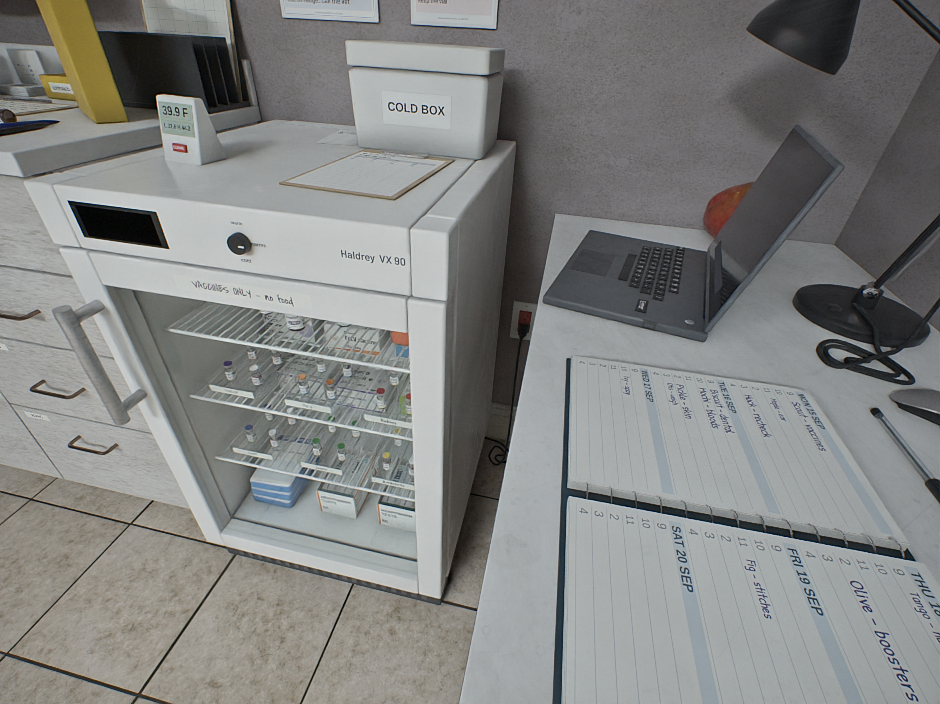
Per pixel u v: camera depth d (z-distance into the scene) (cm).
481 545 116.7
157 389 76.6
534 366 55.0
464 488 103.0
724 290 60.2
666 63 84.9
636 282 72.0
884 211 82.6
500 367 133.1
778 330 64.9
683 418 46.7
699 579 32.5
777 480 40.5
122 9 100.0
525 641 29.8
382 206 55.3
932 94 75.9
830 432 46.0
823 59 57.2
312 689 89.6
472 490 130.7
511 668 28.5
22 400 98.1
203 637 96.3
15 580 104.1
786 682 27.4
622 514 36.7
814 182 49.3
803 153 58.5
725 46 81.7
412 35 91.1
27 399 97.4
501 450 143.9
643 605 30.8
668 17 81.2
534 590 32.6
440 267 51.3
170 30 97.3
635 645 28.7
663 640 29.0
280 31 95.7
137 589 103.8
